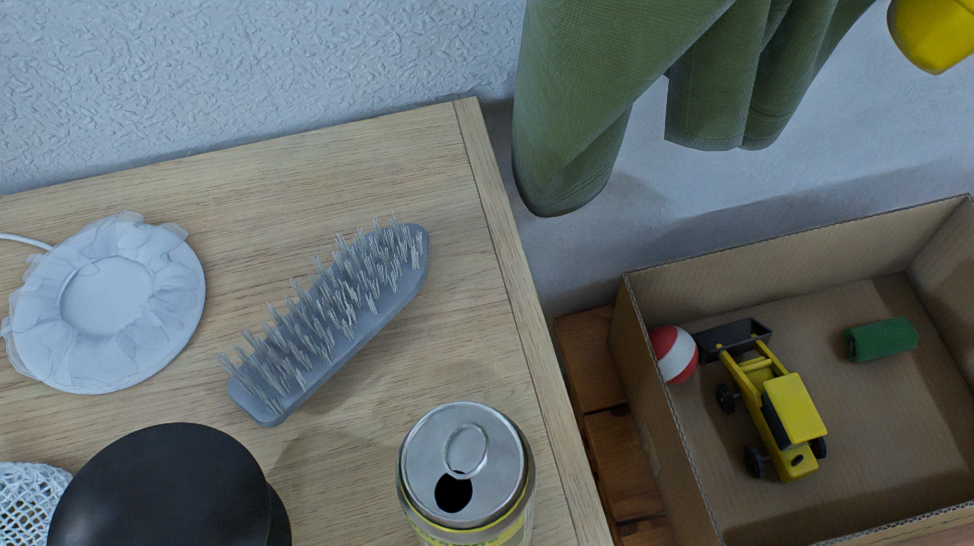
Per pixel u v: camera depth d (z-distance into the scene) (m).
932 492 0.851
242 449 0.380
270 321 0.527
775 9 0.499
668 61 0.413
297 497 0.474
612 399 0.913
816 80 0.715
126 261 0.545
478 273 0.538
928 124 0.825
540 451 0.482
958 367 0.912
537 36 0.462
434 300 0.530
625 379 0.894
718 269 0.846
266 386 0.474
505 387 0.501
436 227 0.556
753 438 0.883
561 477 0.475
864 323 0.942
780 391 0.808
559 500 0.469
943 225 0.883
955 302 0.892
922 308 0.948
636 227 0.864
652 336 0.879
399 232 0.520
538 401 0.497
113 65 0.520
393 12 0.538
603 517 0.464
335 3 0.520
